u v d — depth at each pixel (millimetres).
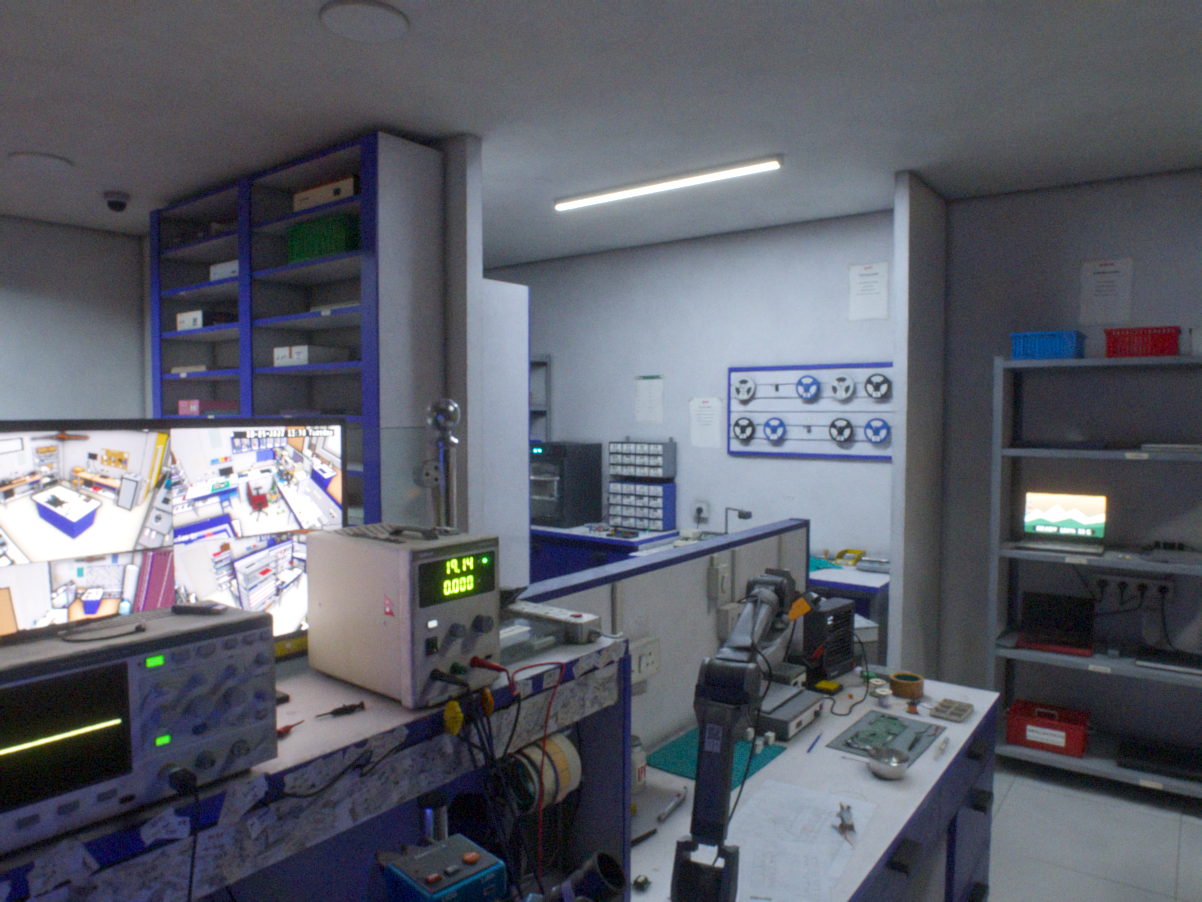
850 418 4209
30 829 620
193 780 685
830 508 4317
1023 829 2941
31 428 827
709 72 2419
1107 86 2468
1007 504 3780
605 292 5177
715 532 4548
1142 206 3398
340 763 839
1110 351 3152
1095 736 3492
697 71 2413
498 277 5750
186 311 4010
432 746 948
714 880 1085
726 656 1220
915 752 1868
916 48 2237
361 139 2824
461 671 967
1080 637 3430
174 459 947
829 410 4277
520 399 3288
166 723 692
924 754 1863
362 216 2835
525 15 2064
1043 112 2702
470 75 2440
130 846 671
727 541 2199
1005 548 3403
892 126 2868
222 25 2092
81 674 650
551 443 5146
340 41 2201
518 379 3275
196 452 968
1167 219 3345
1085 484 3577
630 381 5084
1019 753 3345
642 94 2593
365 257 2832
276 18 2061
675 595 1974
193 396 4053
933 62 2327
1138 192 3405
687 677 2033
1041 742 3354
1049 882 2595
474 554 1001
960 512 3912
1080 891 2539
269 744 786
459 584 983
